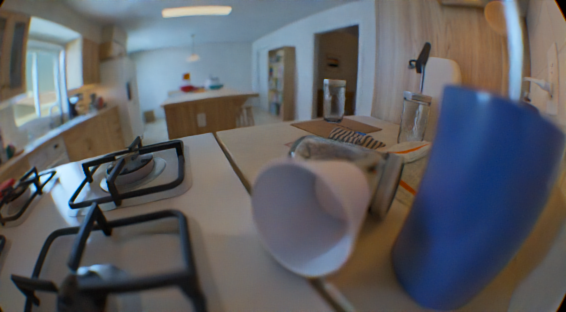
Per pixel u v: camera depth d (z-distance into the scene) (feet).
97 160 0.742
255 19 10.942
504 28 0.170
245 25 12.305
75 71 4.305
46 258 0.223
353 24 7.603
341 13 7.970
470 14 0.730
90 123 4.864
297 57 12.662
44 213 0.405
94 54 5.490
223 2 7.413
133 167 0.791
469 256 0.181
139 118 10.602
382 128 1.775
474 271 0.168
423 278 0.270
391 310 0.285
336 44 13.662
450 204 0.234
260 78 19.972
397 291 0.328
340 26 8.365
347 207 0.306
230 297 0.360
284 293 0.378
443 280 0.223
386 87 2.007
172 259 0.437
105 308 0.187
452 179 0.234
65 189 0.641
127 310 0.242
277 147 1.231
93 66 5.640
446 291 0.213
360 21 7.136
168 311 0.288
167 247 0.475
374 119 2.180
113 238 0.451
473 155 0.187
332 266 0.352
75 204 0.488
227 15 9.580
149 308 0.278
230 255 0.483
